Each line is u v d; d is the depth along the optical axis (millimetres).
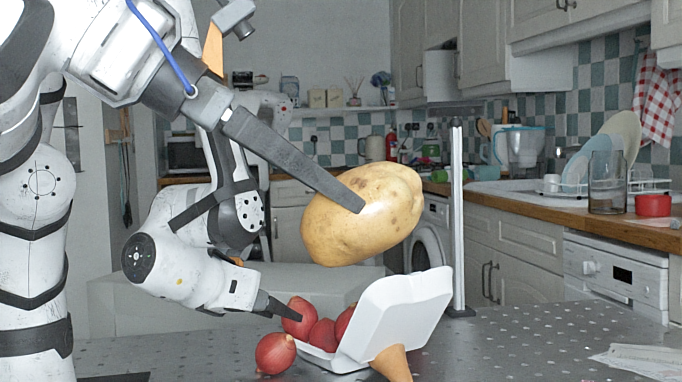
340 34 4910
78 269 2314
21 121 518
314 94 4754
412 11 4311
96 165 2298
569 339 1338
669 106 2311
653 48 1973
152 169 4074
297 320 1212
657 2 1947
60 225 886
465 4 3405
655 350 1257
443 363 1221
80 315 2327
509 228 2331
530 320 1476
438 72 4164
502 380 1131
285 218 4339
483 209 2554
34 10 477
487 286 2561
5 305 885
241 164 980
